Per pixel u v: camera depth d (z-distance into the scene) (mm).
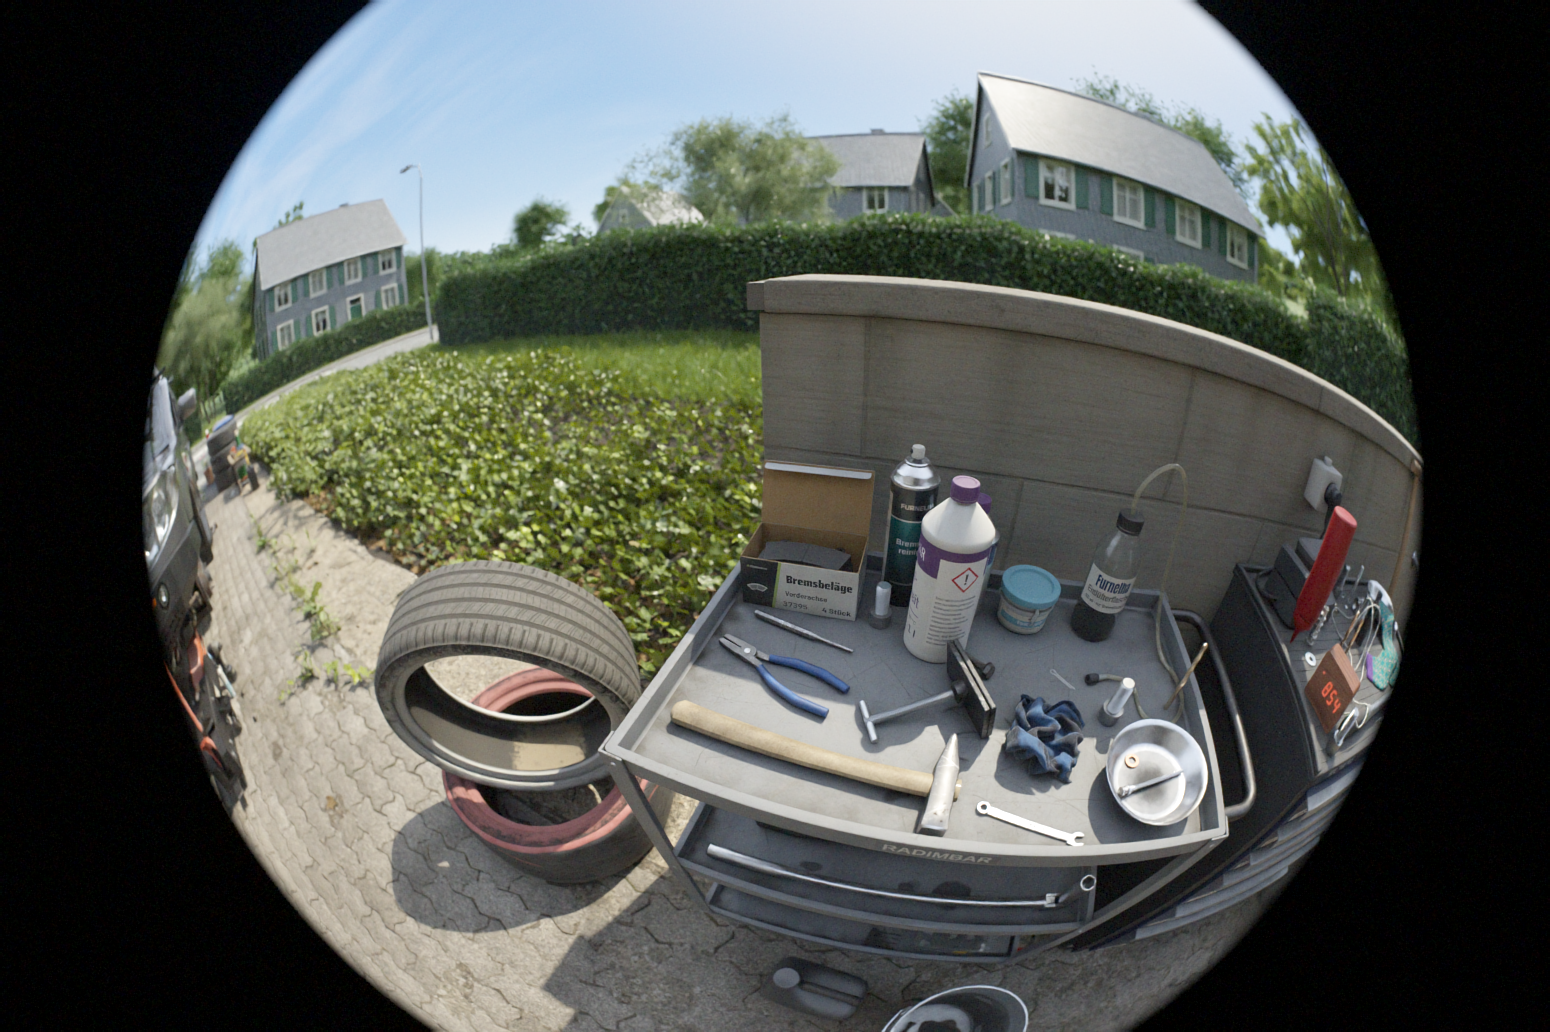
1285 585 411
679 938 769
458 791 852
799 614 671
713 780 437
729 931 799
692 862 590
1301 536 492
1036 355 590
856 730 492
